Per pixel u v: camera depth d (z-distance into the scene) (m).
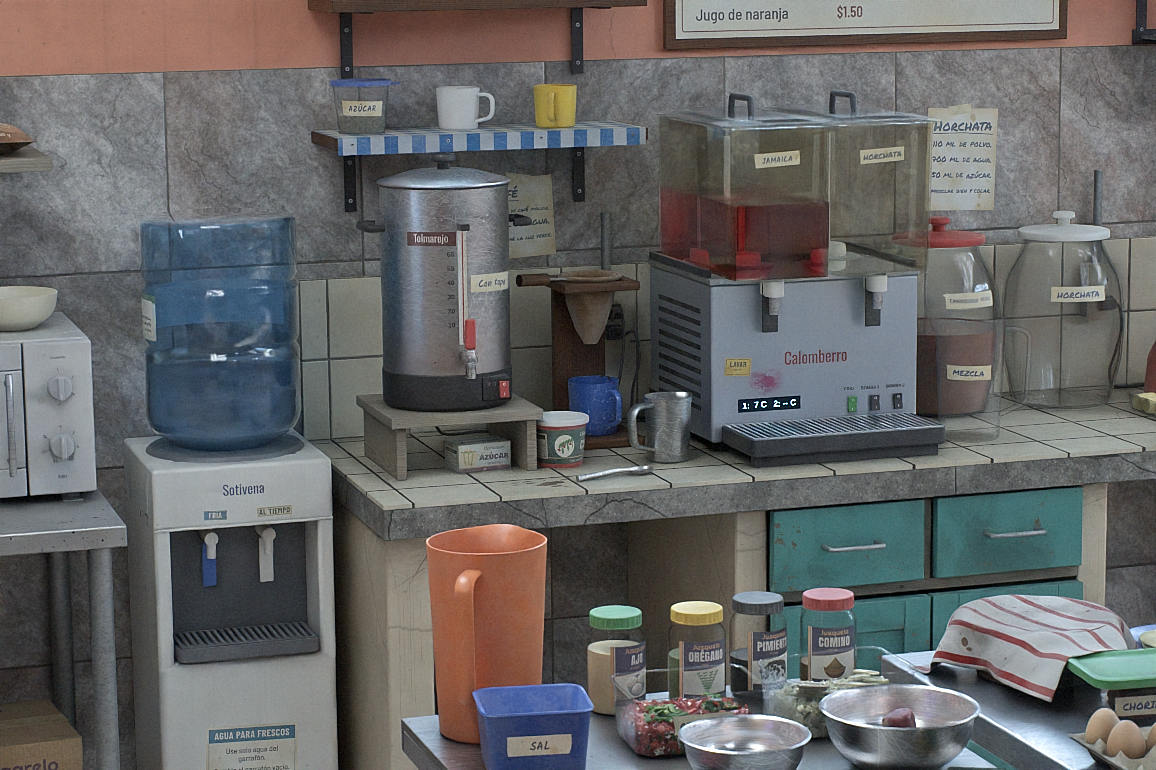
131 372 4.977
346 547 4.842
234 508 4.683
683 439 4.831
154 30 4.894
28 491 4.558
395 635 4.590
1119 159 5.525
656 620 5.180
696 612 3.375
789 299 4.911
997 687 3.410
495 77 5.101
